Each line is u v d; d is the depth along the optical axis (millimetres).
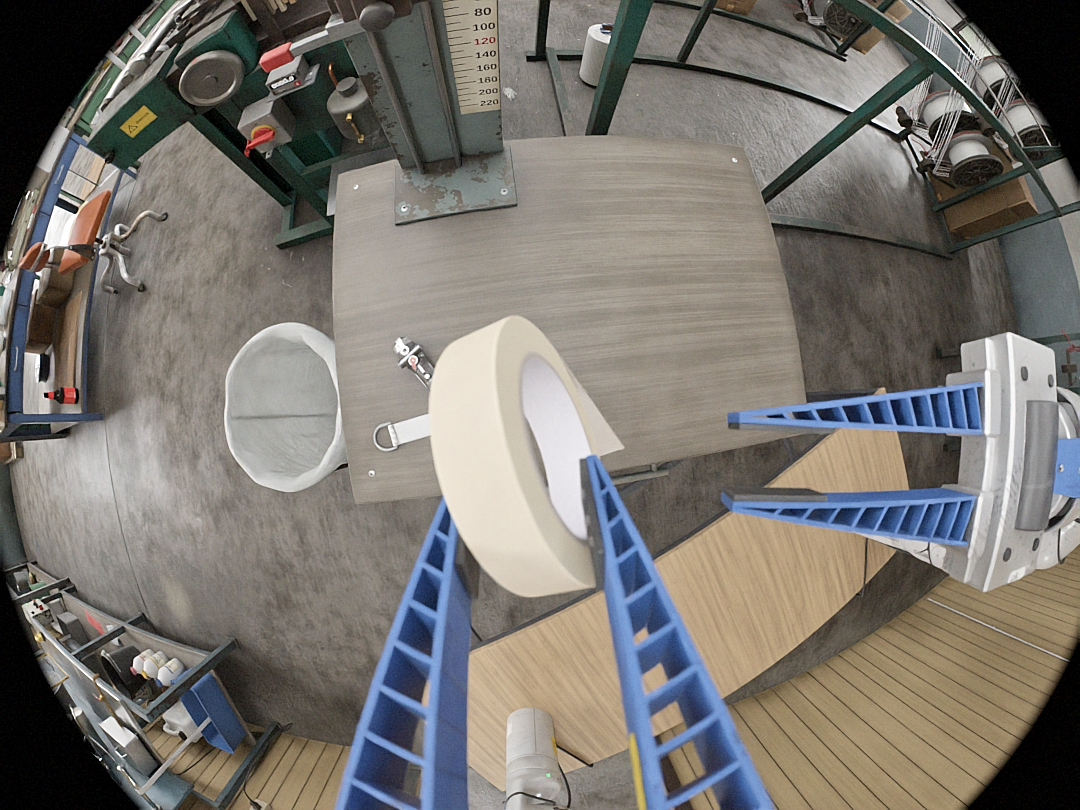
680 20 1321
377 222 455
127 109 226
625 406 480
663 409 484
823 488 684
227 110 449
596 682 650
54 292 728
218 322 1172
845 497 105
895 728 731
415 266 460
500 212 468
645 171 482
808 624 687
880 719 831
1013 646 579
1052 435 55
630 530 84
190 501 1160
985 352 86
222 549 1174
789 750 930
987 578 73
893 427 94
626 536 87
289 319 1202
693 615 663
